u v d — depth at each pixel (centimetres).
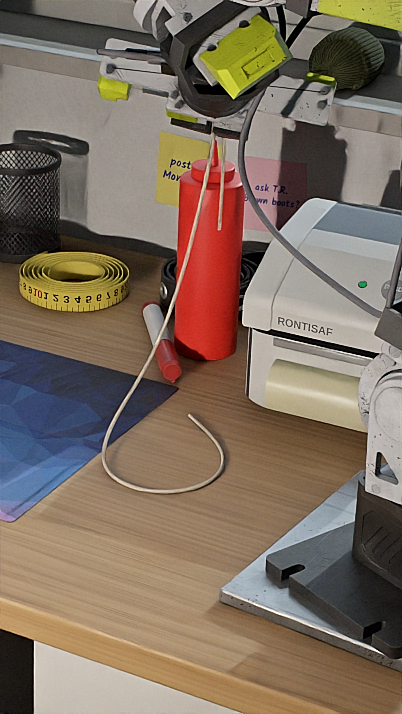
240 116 114.8
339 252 130.0
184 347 141.1
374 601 104.5
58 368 138.2
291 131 155.9
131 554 112.2
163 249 167.7
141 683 106.3
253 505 118.9
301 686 99.3
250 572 108.7
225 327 140.1
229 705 100.8
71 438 126.9
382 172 153.0
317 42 162.3
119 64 114.1
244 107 113.5
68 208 171.3
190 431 129.0
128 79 113.9
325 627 103.2
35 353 140.8
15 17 174.6
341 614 103.3
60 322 147.1
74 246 164.3
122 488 120.4
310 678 100.1
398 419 101.9
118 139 165.3
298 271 129.5
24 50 163.3
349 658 102.1
